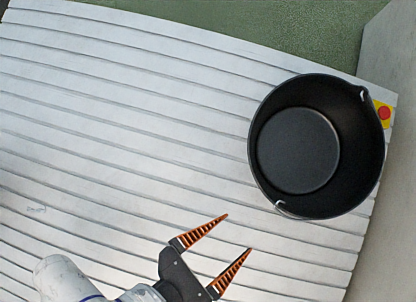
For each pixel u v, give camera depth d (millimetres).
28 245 1070
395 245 1004
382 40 1531
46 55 1090
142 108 1085
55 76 1088
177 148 1082
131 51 1091
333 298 1068
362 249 1230
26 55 1090
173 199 1077
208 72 1090
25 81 1087
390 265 991
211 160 1081
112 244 1072
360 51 1837
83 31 1093
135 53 1091
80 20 1094
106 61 1102
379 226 1156
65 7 1096
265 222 1076
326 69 1092
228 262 1078
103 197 1076
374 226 1194
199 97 1087
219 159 1081
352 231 1088
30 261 1068
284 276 1074
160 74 1101
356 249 1074
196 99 1087
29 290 1065
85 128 1083
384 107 1009
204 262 1071
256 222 1076
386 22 1507
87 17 1095
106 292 1067
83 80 1088
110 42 1104
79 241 1072
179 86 1088
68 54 1090
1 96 1085
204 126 1085
